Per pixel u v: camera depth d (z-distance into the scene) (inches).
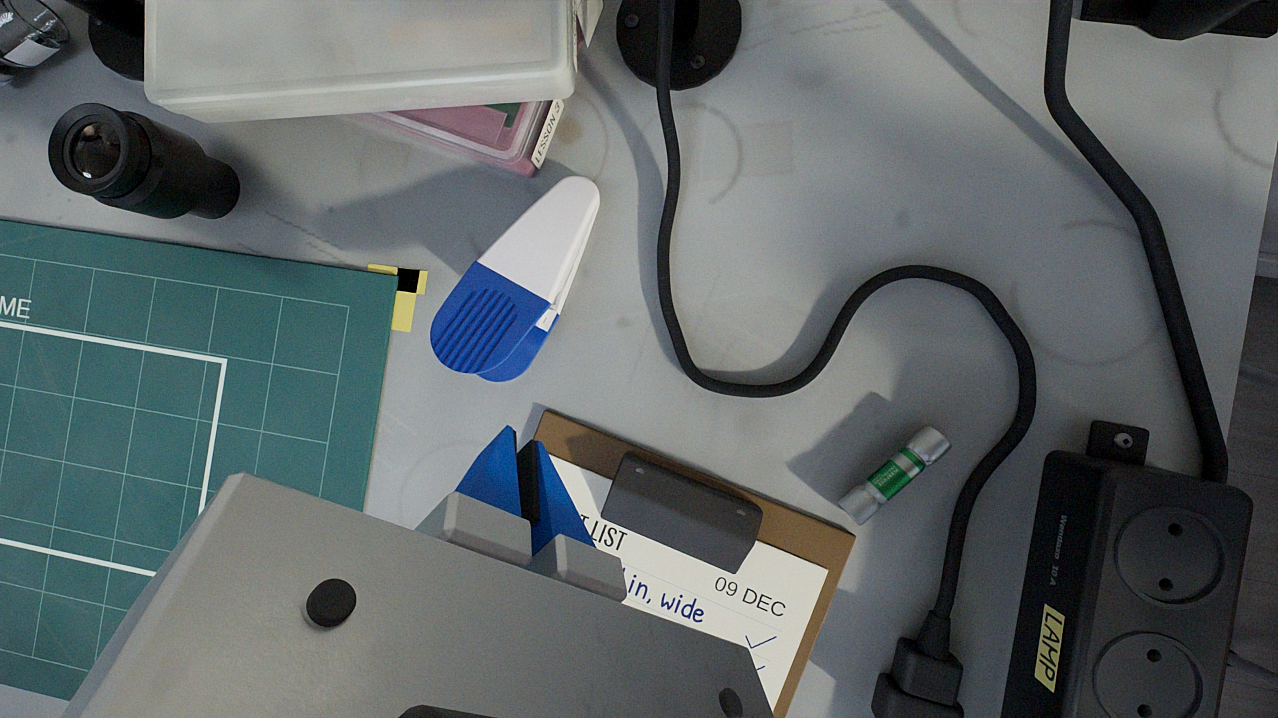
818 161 9.51
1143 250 8.90
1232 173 8.79
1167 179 8.89
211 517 2.71
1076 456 8.47
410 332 10.25
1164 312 8.72
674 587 9.40
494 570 3.72
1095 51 9.06
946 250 9.24
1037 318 9.05
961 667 8.53
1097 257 8.98
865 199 9.41
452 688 2.91
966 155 9.24
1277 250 31.68
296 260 10.55
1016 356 8.98
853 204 9.43
